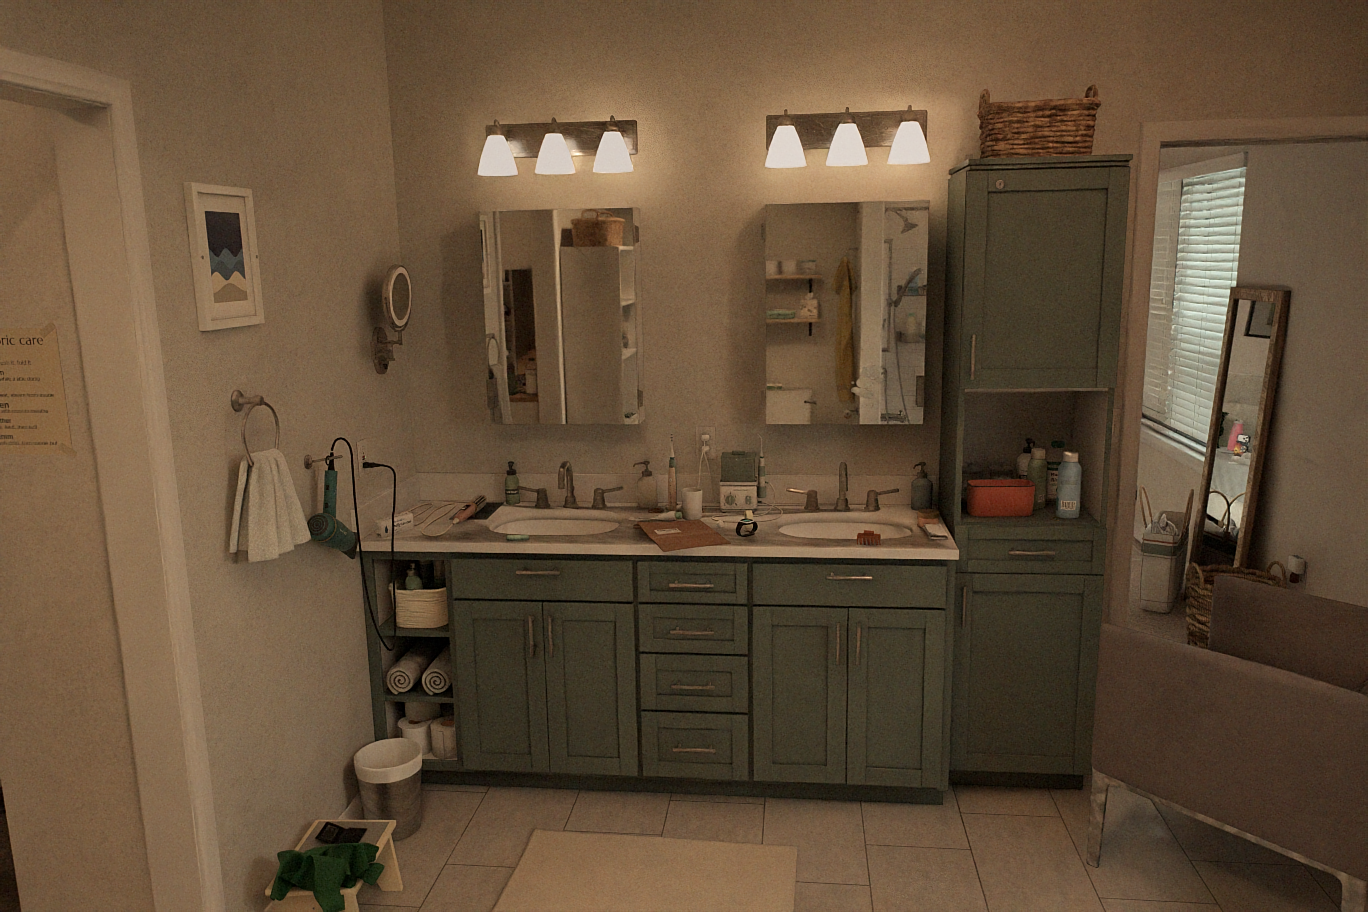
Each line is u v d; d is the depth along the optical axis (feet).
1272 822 8.233
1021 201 9.658
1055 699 10.556
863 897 9.253
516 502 11.883
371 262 10.916
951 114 10.742
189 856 7.805
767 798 10.953
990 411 11.249
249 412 8.135
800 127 10.856
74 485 7.602
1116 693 9.164
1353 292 12.540
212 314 7.889
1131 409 11.063
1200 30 10.325
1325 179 13.219
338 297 10.137
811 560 10.097
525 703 10.701
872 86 10.776
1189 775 8.724
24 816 8.218
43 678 7.952
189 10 7.658
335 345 10.075
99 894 8.282
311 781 9.616
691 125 11.060
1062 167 9.552
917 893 9.296
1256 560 15.148
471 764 10.883
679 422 11.707
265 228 8.750
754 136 11.008
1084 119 9.682
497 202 11.458
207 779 7.831
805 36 10.756
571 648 10.522
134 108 7.029
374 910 9.206
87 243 6.948
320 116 9.748
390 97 11.368
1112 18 10.394
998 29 10.533
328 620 9.947
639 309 11.300
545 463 11.983
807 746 10.436
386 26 11.224
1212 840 10.040
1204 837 10.093
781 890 9.320
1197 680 8.561
